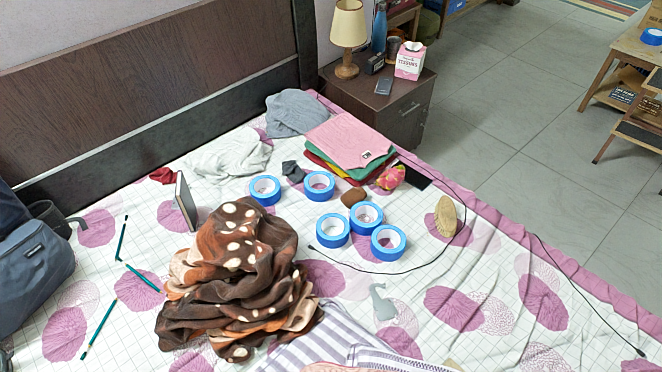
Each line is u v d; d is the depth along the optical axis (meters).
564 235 1.986
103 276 1.298
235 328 1.095
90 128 1.344
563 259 1.330
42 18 1.155
